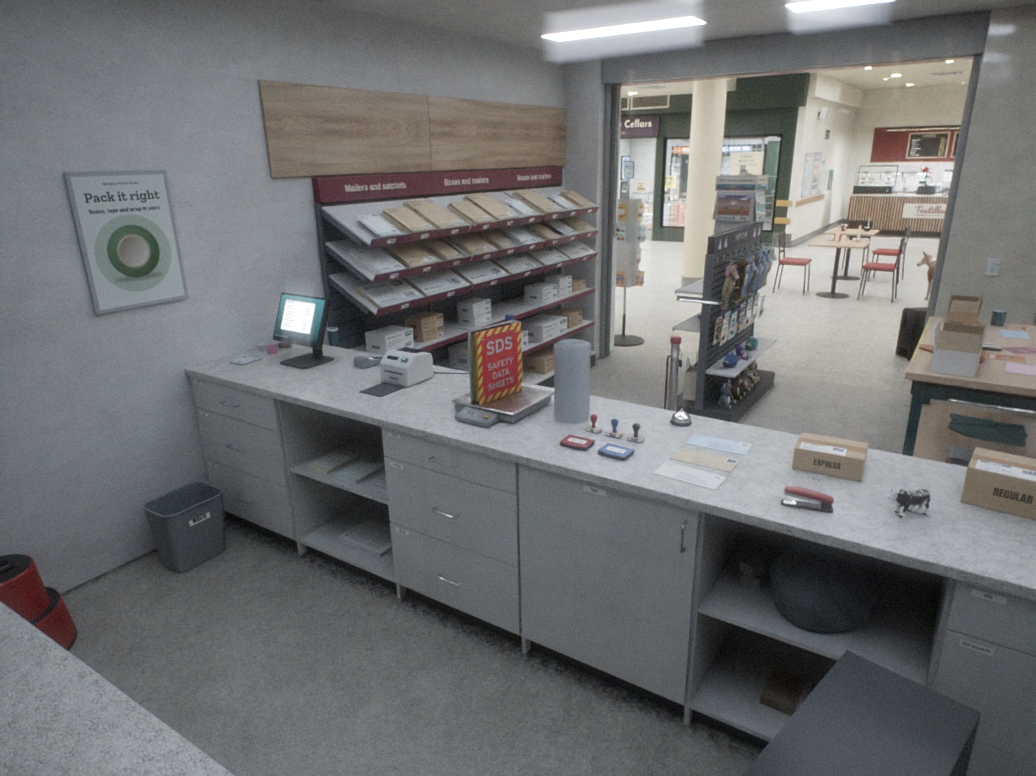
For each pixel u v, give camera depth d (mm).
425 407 2993
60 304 3084
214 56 3483
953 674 1883
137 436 3477
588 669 2722
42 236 2982
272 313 4026
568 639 2650
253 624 3050
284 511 3502
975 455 2153
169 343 3535
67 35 2937
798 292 10024
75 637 2966
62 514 3241
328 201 4156
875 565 2538
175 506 3565
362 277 4107
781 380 6182
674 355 3909
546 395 2952
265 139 3800
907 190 18121
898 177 18150
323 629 3010
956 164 4905
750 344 5551
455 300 5403
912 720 1620
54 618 2846
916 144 17708
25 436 3056
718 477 2296
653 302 9521
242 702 2614
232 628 3027
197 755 1286
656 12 4368
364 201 4447
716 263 4906
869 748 1546
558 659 2799
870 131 18216
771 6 4255
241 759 2366
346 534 3527
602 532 2412
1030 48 4431
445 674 2735
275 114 3801
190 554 3444
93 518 3364
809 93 13656
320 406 3065
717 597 2369
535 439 2636
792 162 14174
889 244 14917
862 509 2083
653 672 2463
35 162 2916
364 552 3408
